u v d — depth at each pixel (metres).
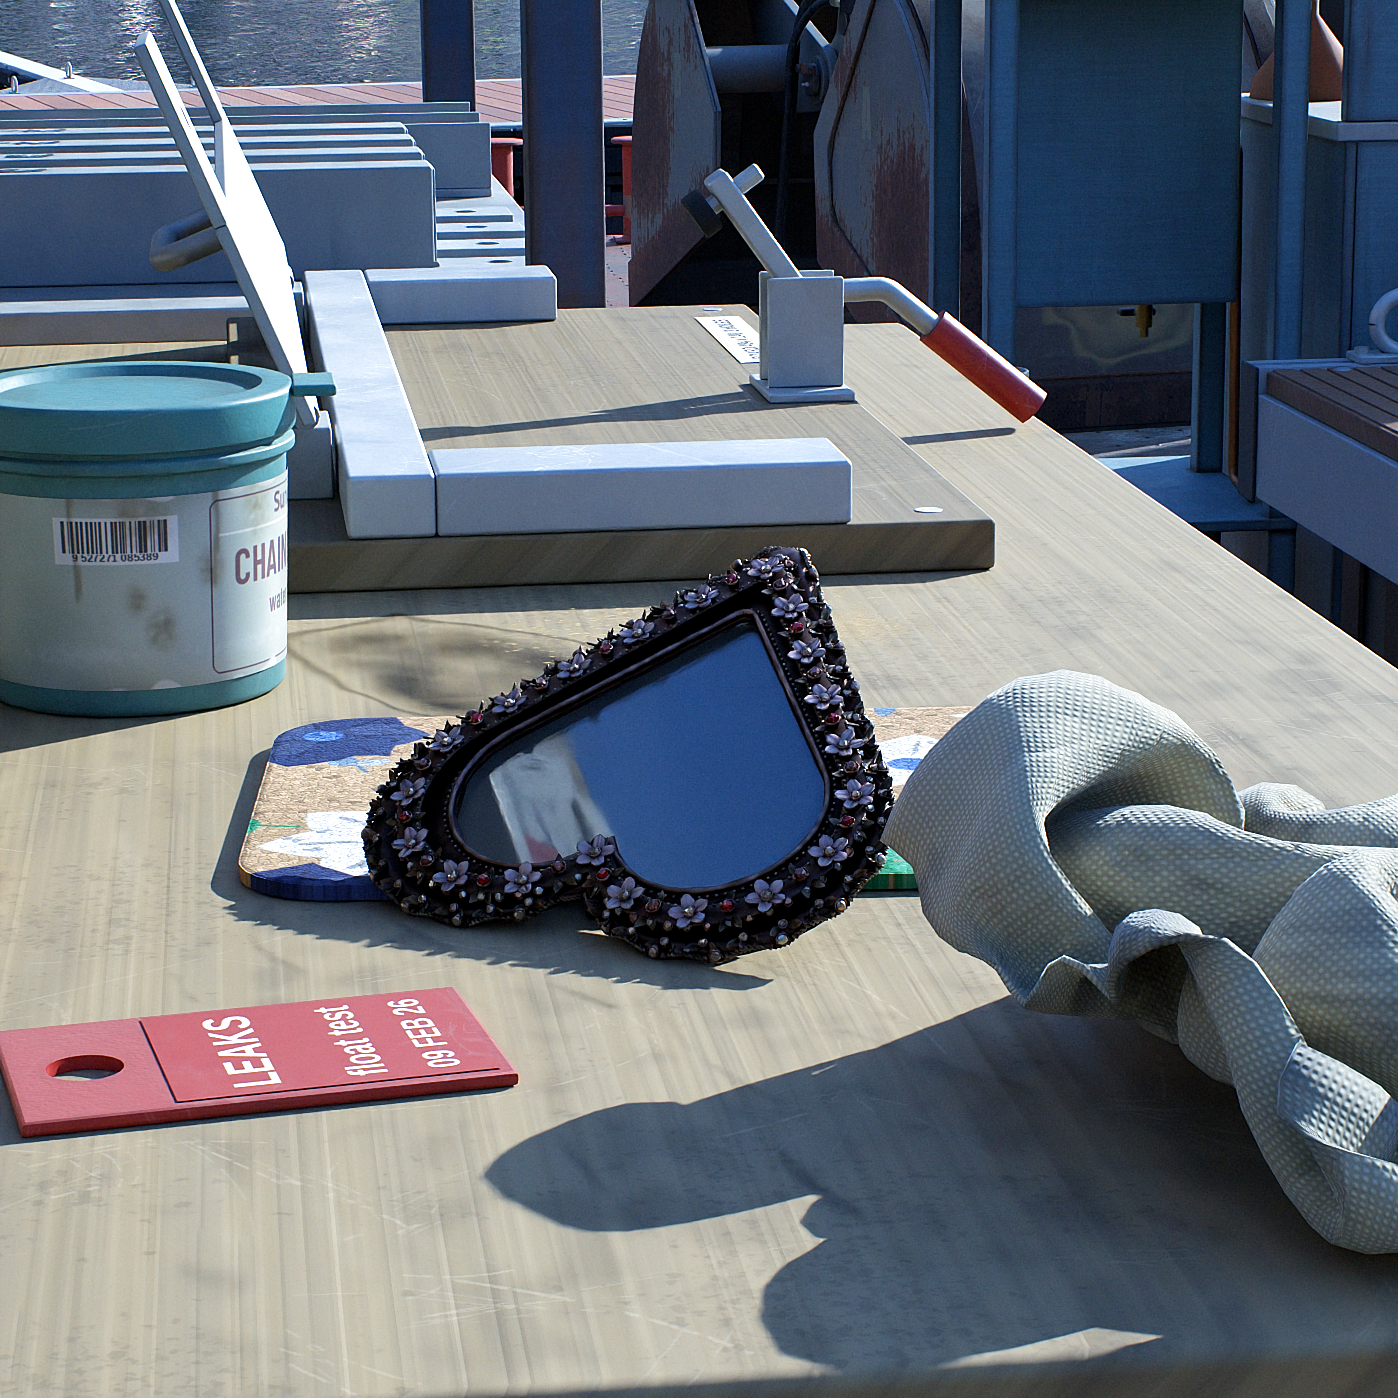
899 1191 0.674
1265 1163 0.686
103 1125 0.709
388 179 1.988
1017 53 3.608
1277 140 3.671
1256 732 1.015
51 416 1.018
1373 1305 0.620
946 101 3.897
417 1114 0.717
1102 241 3.808
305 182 1.983
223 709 1.054
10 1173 0.688
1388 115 3.657
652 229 8.445
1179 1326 0.612
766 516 1.228
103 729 1.031
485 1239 0.653
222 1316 0.620
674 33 8.161
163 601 1.036
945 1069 0.740
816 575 0.896
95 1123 0.709
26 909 0.858
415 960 0.816
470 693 1.071
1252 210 4.000
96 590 1.032
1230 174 3.810
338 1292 0.630
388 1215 0.665
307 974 0.806
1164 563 1.252
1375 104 3.653
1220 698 1.056
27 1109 0.713
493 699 0.891
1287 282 3.698
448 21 2.809
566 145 1.887
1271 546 3.760
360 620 1.172
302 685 1.083
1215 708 1.043
